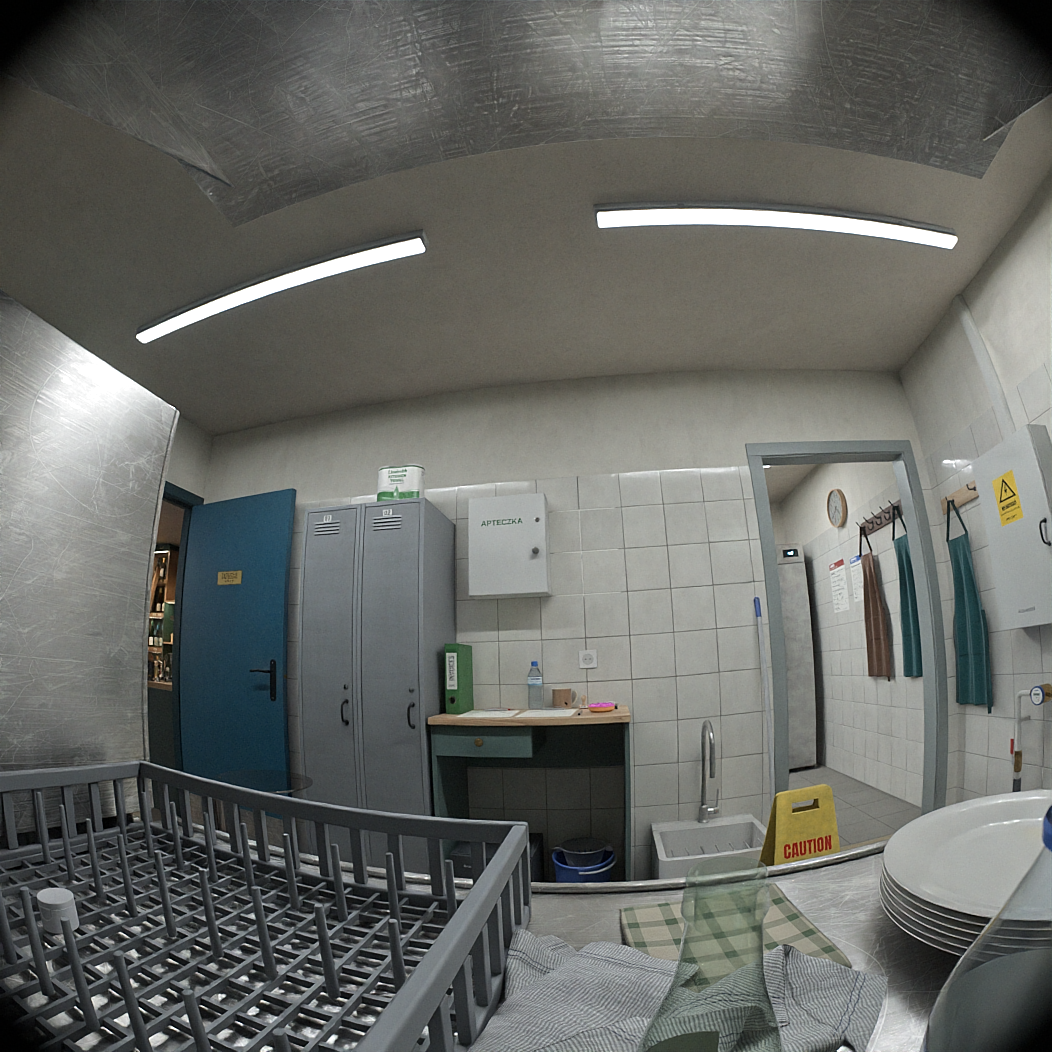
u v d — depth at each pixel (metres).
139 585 0.567
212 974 0.212
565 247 1.712
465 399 2.733
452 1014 0.217
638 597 2.343
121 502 0.541
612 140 1.223
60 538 0.434
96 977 0.162
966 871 0.232
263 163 0.398
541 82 0.348
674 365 2.524
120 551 0.536
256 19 0.234
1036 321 1.193
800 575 4.015
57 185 0.929
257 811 0.435
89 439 0.480
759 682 2.158
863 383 2.407
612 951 0.284
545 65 0.329
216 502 2.736
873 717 2.878
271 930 0.299
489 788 2.231
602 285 1.929
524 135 0.413
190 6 0.200
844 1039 0.147
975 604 1.801
